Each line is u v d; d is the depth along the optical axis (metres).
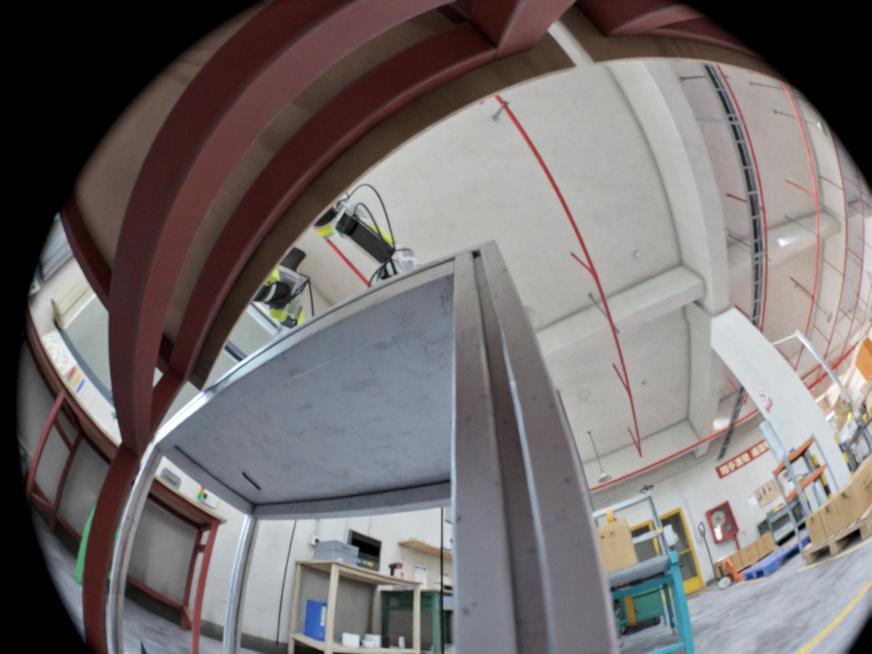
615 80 1.314
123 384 0.103
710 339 3.086
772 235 2.079
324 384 0.342
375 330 0.248
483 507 0.079
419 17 0.064
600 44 0.077
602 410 5.240
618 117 1.704
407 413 0.388
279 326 0.683
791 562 1.149
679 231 2.586
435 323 0.289
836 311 2.114
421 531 3.274
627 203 2.515
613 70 1.175
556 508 0.071
